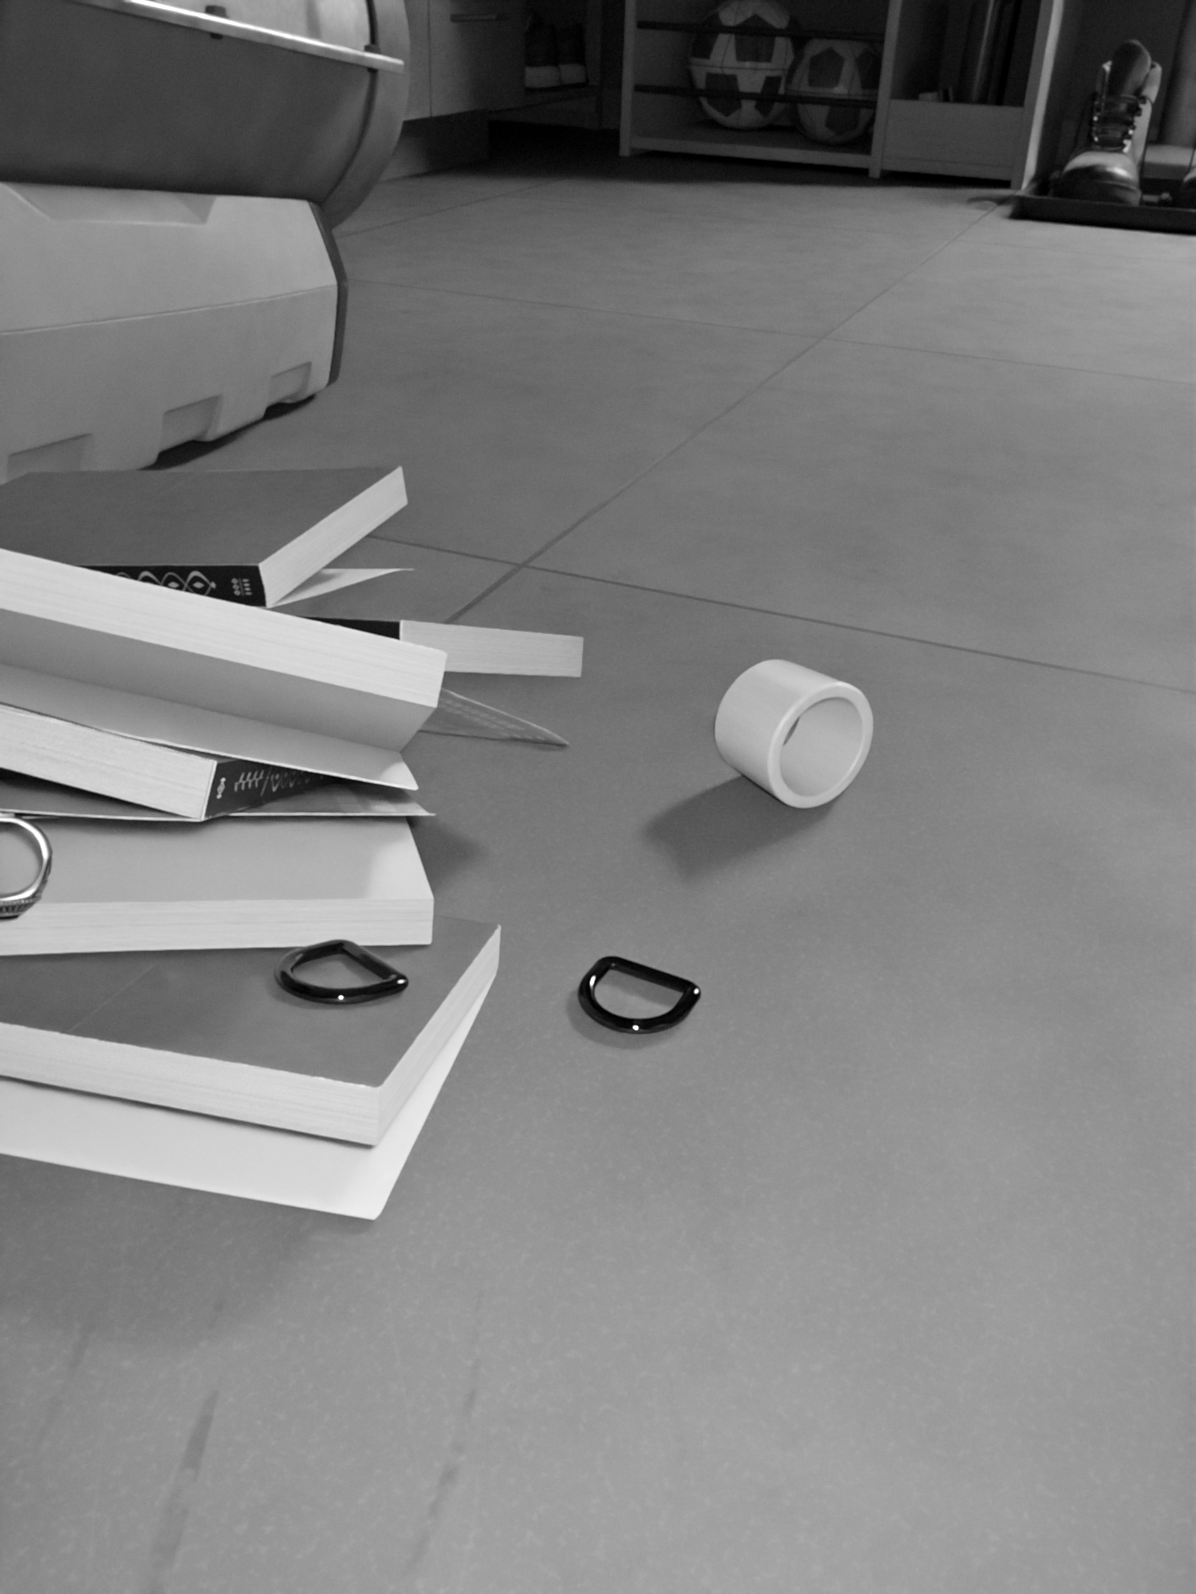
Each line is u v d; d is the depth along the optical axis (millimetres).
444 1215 353
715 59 2347
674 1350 321
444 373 1069
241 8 786
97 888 396
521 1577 275
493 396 1018
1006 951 458
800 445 940
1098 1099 399
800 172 2222
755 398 1039
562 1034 415
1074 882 494
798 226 1749
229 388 853
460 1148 373
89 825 443
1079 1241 353
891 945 458
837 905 477
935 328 1268
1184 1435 307
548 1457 297
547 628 667
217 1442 297
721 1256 345
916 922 470
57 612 353
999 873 498
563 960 445
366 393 1013
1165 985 445
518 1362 317
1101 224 1841
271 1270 337
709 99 2398
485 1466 295
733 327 1242
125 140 754
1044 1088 402
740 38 2323
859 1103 394
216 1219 350
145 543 469
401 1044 357
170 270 778
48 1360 313
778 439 950
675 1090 396
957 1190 367
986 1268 345
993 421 1008
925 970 448
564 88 2556
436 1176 365
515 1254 343
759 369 1115
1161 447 966
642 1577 276
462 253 1507
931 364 1150
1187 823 532
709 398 1034
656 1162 372
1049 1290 340
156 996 372
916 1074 405
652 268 1471
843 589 722
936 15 2313
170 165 799
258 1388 309
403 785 374
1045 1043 419
